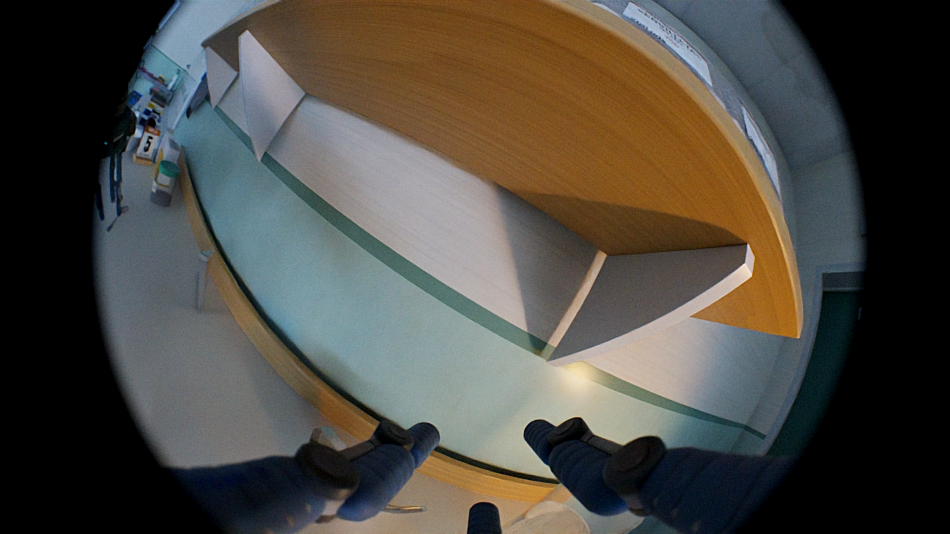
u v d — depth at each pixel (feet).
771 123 1.201
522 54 0.284
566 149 0.472
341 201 1.001
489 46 0.296
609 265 0.859
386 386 0.936
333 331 0.950
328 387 0.838
